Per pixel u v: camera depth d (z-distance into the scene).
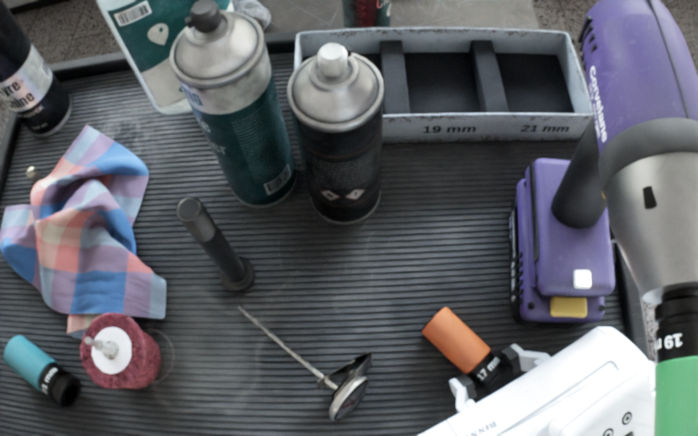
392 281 0.470
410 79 0.545
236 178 0.447
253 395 0.432
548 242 0.393
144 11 0.349
